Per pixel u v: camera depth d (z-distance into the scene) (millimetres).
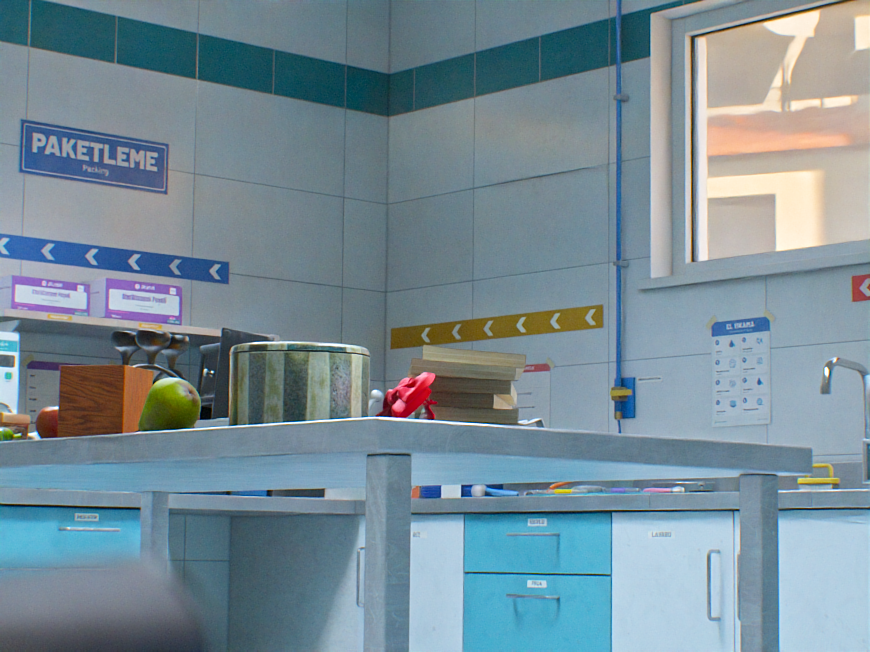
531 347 6408
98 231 6211
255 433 2554
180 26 6477
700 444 2754
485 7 6709
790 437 5625
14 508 5223
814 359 5588
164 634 257
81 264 6160
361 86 6956
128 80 6329
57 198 6125
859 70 5726
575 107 6358
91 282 5957
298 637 6144
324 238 6794
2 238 5988
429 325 6771
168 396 2749
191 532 6346
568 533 5324
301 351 2703
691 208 6125
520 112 6541
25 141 6064
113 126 6278
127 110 6317
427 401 2689
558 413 6294
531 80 6516
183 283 6403
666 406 5970
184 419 2756
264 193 6643
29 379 6009
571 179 6343
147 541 3982
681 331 5953
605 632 5197
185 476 3220
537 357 6384
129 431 2914
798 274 5654
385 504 2421
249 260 6581
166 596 265
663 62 6179
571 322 6285
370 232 6929
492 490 5771
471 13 6757
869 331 5461
